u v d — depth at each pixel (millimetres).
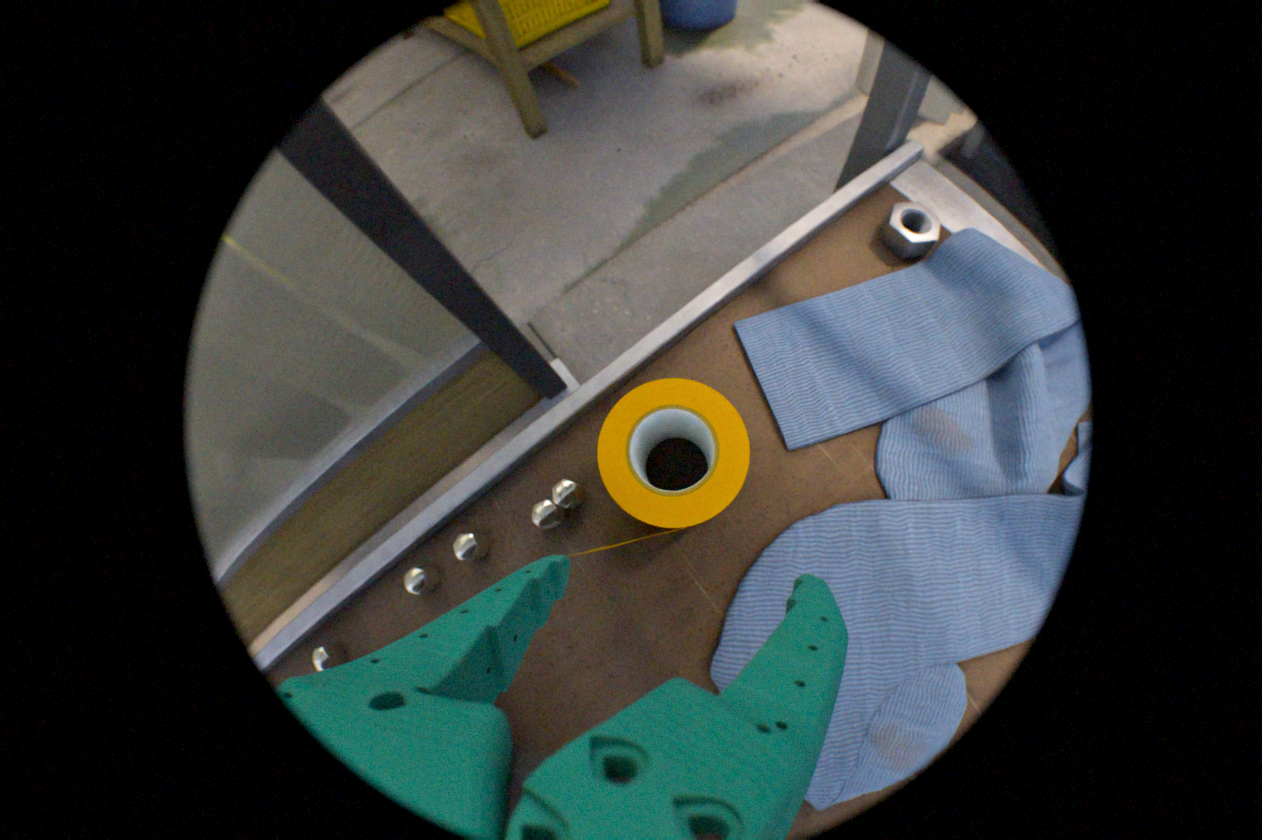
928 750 156
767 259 228
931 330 210
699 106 1207
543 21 1056
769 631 182
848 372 211
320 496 709
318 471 657
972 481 187
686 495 154
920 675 168
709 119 1185
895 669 168
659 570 201
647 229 1097
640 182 1146
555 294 1080
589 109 1268
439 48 1563
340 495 751
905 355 209
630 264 1073
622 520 210
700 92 1226
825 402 209
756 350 221
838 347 216
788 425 208
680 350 231
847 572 186
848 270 231
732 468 154
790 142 1121
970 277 202
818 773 152
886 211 238
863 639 175
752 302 233
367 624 213
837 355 214
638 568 203
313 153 301
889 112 219
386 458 765
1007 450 185
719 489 153
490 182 1232
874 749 161
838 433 204
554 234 1136
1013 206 973
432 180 1279
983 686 163
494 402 868
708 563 199
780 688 56
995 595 171
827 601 80
